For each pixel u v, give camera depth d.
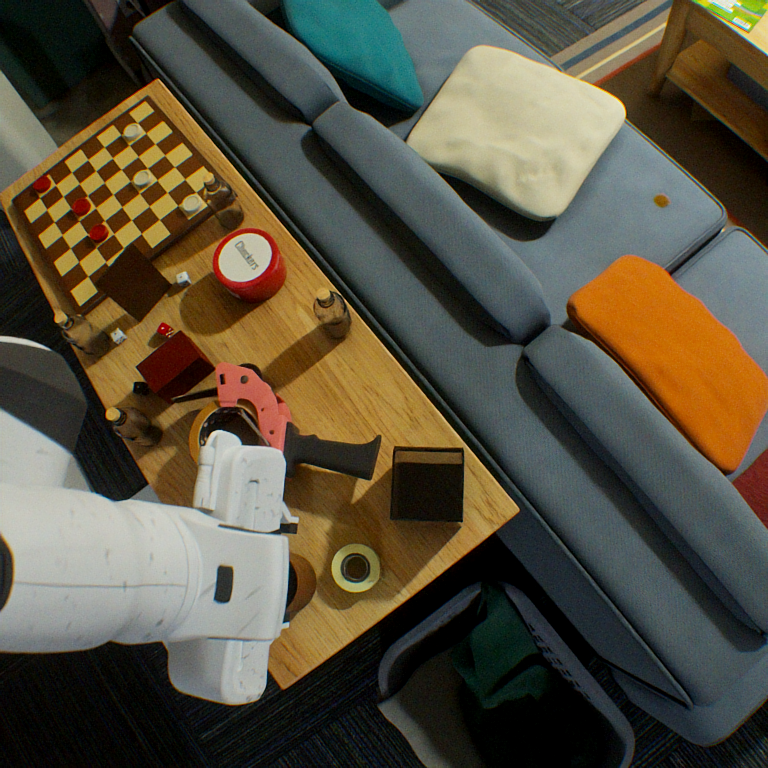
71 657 1.554
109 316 0.831
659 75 1.812
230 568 0.343
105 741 1.472
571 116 1.266
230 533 0.350
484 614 1.298
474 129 1.307
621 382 0.817
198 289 0.827
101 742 1.472
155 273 0.789
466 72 1.352
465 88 1.332
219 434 0.433
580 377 0.810
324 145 1.016
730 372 0.979
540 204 1.248
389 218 0.957
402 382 0.754
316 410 0.755
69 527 0.266
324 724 1.441
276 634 0.341
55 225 0.881
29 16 1.901
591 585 0.776
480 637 1.297
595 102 1.293
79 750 1.468
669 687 0.765
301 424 0.751
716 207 1.305
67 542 0.260
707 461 0.784
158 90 0.961
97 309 0.837
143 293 0.792
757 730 1.305
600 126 1.279
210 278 0.830
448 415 0.873
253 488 0.452
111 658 1.544
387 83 1.318
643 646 0.741
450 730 1.272
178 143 0.900
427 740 1.174
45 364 0.339
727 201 1.765
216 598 0.338
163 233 0.849
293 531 0.519
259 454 0.457
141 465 0.757
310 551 0.702
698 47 1.812
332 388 0.761
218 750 1.442
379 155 0.955
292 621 0.679
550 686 1.324
